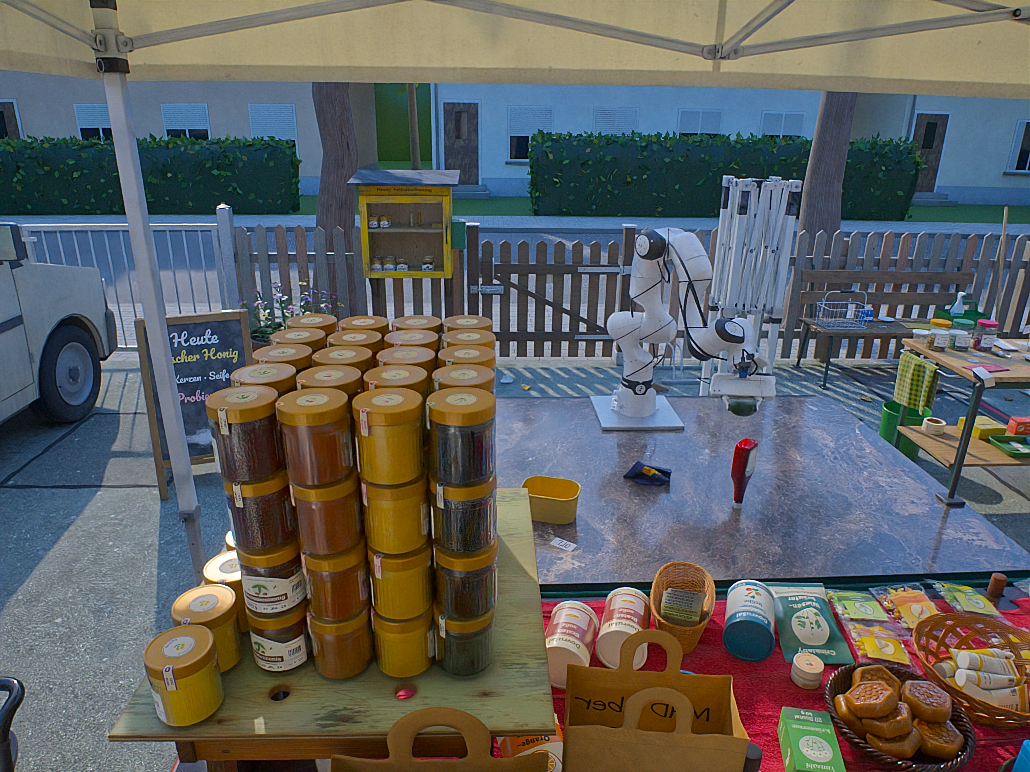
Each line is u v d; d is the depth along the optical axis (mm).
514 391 4980
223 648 901
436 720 794
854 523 1937
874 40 1670
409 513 823
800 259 5327
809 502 2046
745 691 1292
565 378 5252
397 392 824
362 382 948
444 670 919
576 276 5313
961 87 1715
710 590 1456
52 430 4241
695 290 2252
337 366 911
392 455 784
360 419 774
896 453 2366
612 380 5224
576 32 1641
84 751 2058
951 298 5320
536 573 1137
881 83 1706
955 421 4557
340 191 5784
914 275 5284
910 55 1685
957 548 1821
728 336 2159
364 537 882
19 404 3784
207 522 3287
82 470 3754
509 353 5516
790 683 1311
